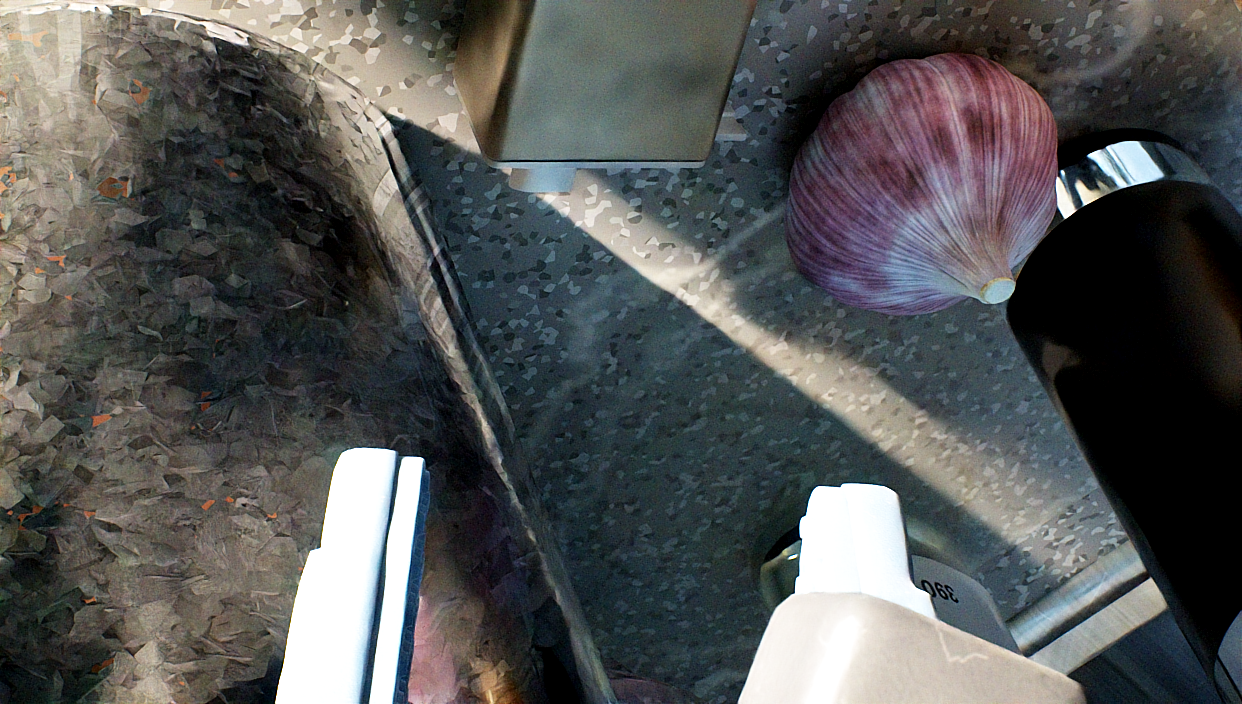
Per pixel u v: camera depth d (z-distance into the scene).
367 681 0.231
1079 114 0.480
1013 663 0.140
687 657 0.574
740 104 0.450
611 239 0.465
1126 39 0.468
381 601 0.242
